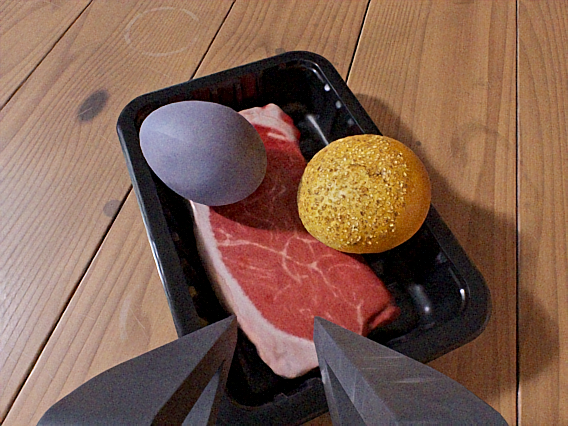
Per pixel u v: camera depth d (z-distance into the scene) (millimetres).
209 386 115
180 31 365
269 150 266
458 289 210
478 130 308
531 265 255
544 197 280
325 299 219
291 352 207
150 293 246
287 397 180
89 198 279
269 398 212
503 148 300
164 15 376
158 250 214
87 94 327
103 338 233
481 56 349
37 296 245
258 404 195
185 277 208
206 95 279
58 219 271
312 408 177
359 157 209
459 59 347
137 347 230
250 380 221
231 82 279
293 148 266
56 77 336
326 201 208
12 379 222
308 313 215
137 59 347
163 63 345
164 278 206
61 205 276
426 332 193
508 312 240
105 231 267
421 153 298
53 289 247
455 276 211
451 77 336
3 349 230
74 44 356
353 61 346
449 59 347
